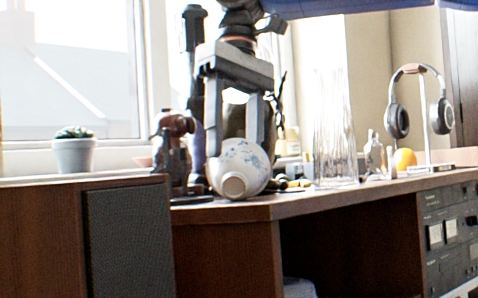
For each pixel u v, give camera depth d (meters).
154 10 1.871
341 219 1.635
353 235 1.624
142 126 1.826
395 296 1.566
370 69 2.526
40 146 1.540
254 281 1.108
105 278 0.909
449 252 1.751
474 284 1.880
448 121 2.037
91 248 0.891
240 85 1.284
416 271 1.573
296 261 1.670
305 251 1.663
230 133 1.340
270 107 1.390
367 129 2.466
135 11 1.845
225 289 1.125
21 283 0.896
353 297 1.593
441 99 2.044
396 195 1.475
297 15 1.337
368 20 2.546
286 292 1.400
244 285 1.114
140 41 1.839
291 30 2.446
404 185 1.510
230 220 1.113
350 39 2.417
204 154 1.458
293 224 1.675
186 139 1.961
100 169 1.664
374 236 1.608
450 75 2.608
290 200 1.139
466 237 1.860
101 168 1.667
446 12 2.620
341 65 2.380
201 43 1.477
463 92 2.699
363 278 1.613
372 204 1.611
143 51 1.845
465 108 2.703
